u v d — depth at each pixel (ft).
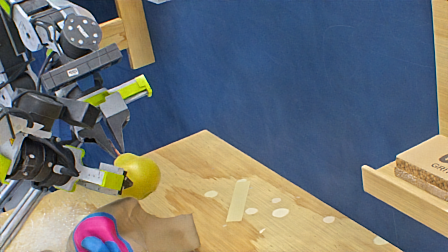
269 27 3.686
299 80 3.638
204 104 4.750
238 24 3.950
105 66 3.713
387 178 2.472
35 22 3.769
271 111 4.011
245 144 4.454
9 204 7.578
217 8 4.085
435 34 2.532
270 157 4.235
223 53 4.237
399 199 2.443
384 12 2.884
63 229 4.061
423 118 2.933
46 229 4.088
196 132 5.049
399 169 2.514
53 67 3.941
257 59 3.921
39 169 3.269
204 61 4.499
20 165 3.185
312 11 3.309
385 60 2.999
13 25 4.437
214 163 4.454
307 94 3.625
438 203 2.296
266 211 3.903
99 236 3.362
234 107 4.387
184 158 4.571
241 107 4.307
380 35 2.963
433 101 2.840
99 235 3.360
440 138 2.563
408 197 2.395
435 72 2.765
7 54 4.441
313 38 3.388
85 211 4.196
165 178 4.387
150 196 4.230
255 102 4.132
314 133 3.712
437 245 3.175
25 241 4.011
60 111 3.263
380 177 2.492
